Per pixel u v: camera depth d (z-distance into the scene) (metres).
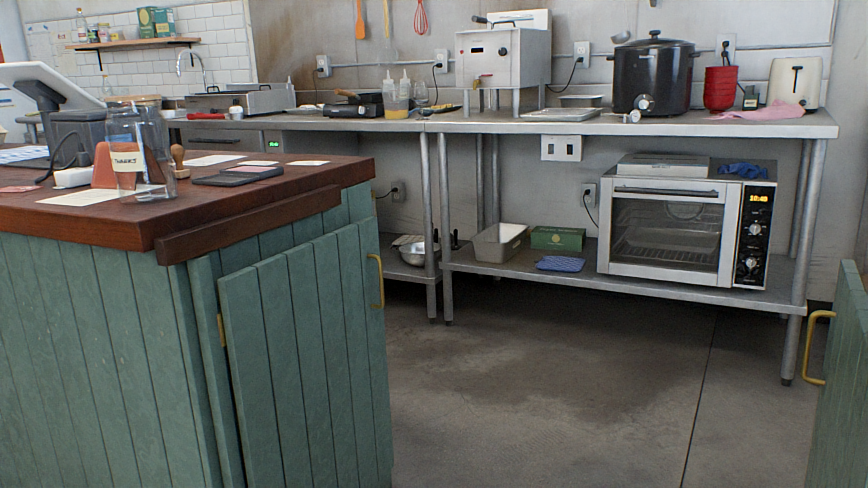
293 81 3.545
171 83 4.005
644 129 2.071
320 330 1.245
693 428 1.931
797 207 2.467
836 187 2.457
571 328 2.668
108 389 1.164
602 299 2.970
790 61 2.154
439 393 2.189
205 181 1.167
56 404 1.274
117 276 1.051
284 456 1.185
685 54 2.155
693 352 2.410
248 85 3.341
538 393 2.162
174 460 1.126
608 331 2.624
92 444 1.250
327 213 1.308
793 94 2.170
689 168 2.183
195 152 1.658
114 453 1.220
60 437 1.306
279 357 1.143
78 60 4.368
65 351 1.199
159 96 3.947
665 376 2.240
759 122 1.973
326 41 3.367
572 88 2.810
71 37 4.332
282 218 1.151
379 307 1.392
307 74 3.486
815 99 2.155
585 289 3.066
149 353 1.070
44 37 4.465
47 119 1.540
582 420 1.991
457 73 2.523
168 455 1.131
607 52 2.695
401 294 3.143
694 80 2.581
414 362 2.424
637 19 2.617
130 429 1.167
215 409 1.061
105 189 1.171
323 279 1.237
